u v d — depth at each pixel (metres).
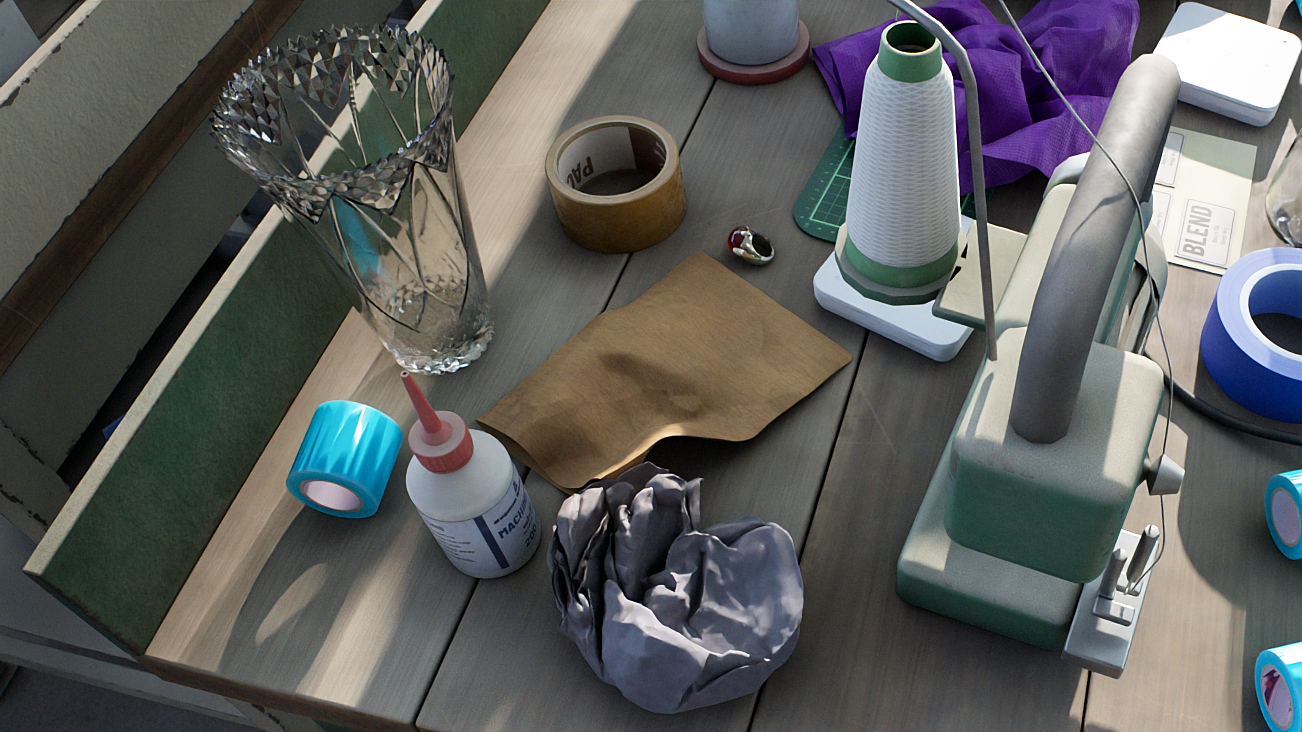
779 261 0.801
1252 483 0.724
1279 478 0.680
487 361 0.739
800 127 0.877
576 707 0.617
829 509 0.695
